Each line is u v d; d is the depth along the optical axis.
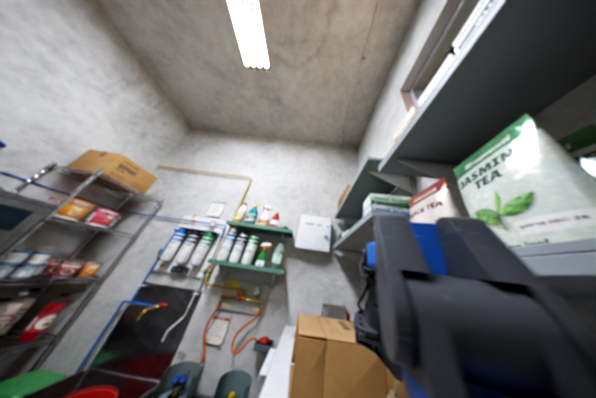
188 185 1.825
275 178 1.918
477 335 0.080
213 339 1.112
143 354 1.060
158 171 1.923
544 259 0.156
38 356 1.052
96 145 1.404
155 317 1.166
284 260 1.419
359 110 1.781
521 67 0.297
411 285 0.103
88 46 1.273
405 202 0.685
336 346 0.482
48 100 1.130
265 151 2.165
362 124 1.933
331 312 0.839
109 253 1.407
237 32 1.278
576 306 0.281
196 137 2.278
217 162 2.030
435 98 0.364
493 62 0.296
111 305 1.209
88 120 1.334
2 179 1.009
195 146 2.177
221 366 1.052
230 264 1.181
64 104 1.201
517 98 0.342
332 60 1.407
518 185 0.221
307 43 1.327
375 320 0.310
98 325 1.144
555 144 0.209
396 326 0.089
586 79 0.299
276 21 1.235
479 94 0.345
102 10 1.317
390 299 0.100
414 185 0.801
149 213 1.624
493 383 0.077
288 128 2.140
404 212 0.664
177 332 1.125
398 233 0.136
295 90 1.682
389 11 1.112
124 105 1.553
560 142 0.275
